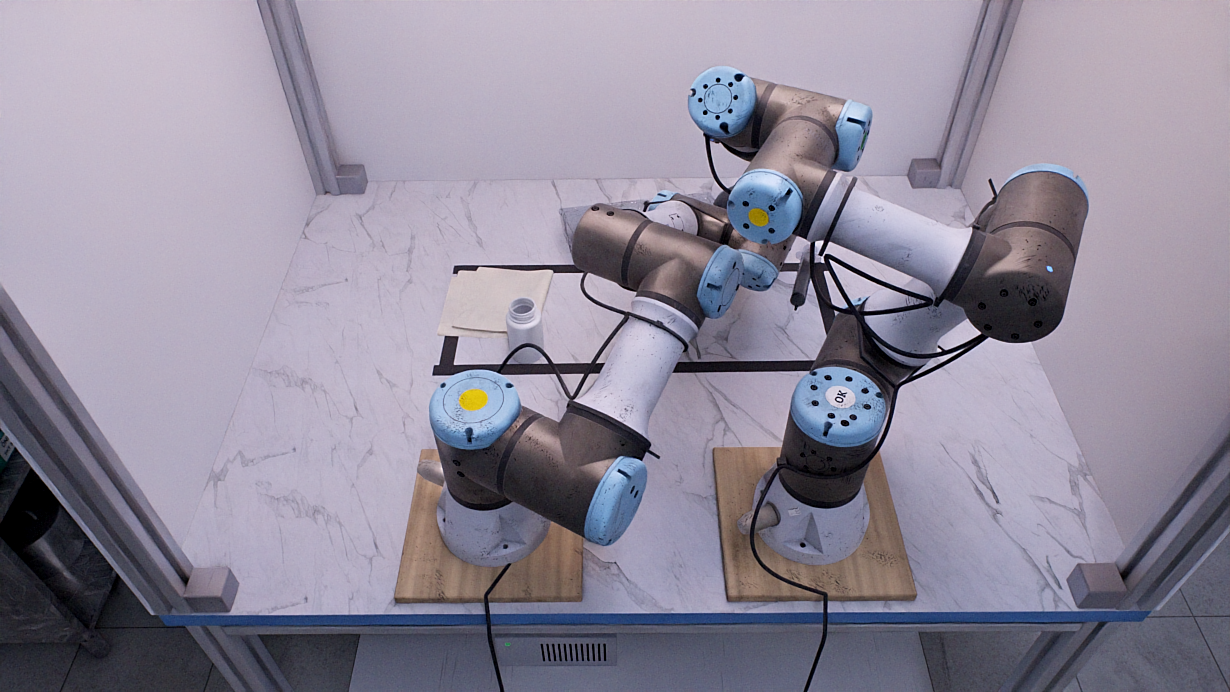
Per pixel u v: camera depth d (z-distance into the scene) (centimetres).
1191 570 88.1
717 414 113.6
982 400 114.5
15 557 157.0
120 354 88.9
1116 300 100.6
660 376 86.8
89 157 84.0
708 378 117.9
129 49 91.0
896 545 98.5
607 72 135.3
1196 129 86.5
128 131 90.7
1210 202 84.6
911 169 146.2
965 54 133.0
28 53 75.4
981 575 97.3
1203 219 85.6
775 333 123.5
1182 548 86.8
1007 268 69.1
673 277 87.6
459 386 88.0
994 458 108.1
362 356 121.6
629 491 83.3
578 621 96.2
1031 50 120.7
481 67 134.7
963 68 134.2
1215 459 79.0
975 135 138.5
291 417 114.2
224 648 103.3
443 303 128.7
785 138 76.6
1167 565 89.1
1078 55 108.5
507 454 84.5
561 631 100.0
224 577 94.4
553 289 130.4
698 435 111.3
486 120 141.3
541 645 155.6
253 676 108.8
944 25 129.7
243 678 111.3
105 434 86.2
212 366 109.1
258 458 109.8
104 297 86.2
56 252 78.9
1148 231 94.5
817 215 73.3
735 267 88.8
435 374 119.0
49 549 182.0
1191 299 87.5
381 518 103.5
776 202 72.4
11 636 176.4
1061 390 113.3
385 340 123.6
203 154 107.1
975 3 127.3
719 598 95.8
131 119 91.3
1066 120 111.5
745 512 101.7
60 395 73.1
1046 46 116.5
